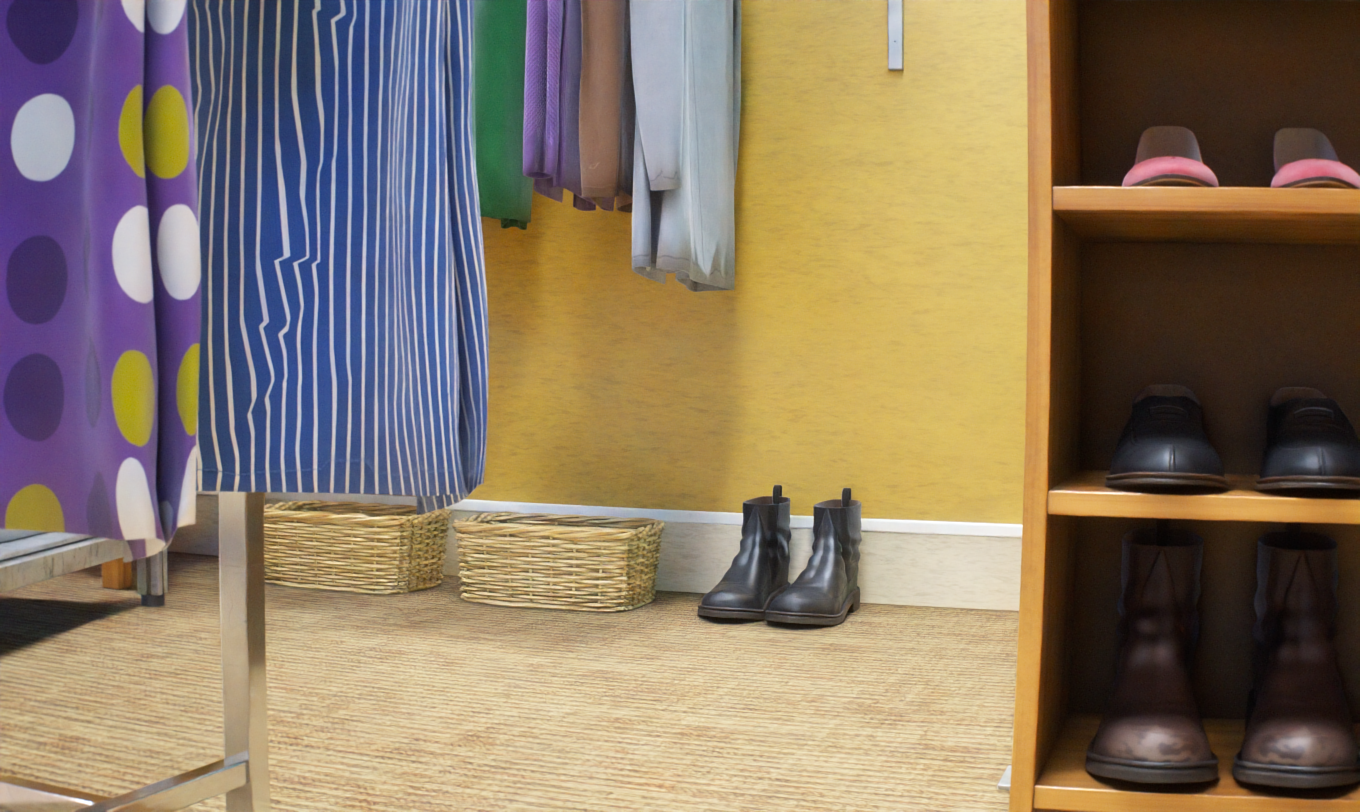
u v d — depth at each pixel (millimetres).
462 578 2657
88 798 1151
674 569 2837
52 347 723
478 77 2660
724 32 2560
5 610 2357
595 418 2897
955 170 2668
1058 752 1306
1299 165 1161
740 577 2571
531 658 2150
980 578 2652
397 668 2048
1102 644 1460
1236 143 1410
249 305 997
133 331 663
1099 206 1176
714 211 2521
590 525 2809
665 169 2261
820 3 2742
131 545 705
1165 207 1159
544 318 2928
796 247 2765
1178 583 1318
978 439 2662
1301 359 1394
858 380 2731
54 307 722
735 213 2802
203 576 2857
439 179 941
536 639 2303
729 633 2388
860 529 2631
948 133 2671
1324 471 1113
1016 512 2642
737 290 2802
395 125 968
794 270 2767
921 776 1531
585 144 2314
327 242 999
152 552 696
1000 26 2636
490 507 2954
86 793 1165
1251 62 1403
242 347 1000
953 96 2666
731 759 1601
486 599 2635
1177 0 1425
